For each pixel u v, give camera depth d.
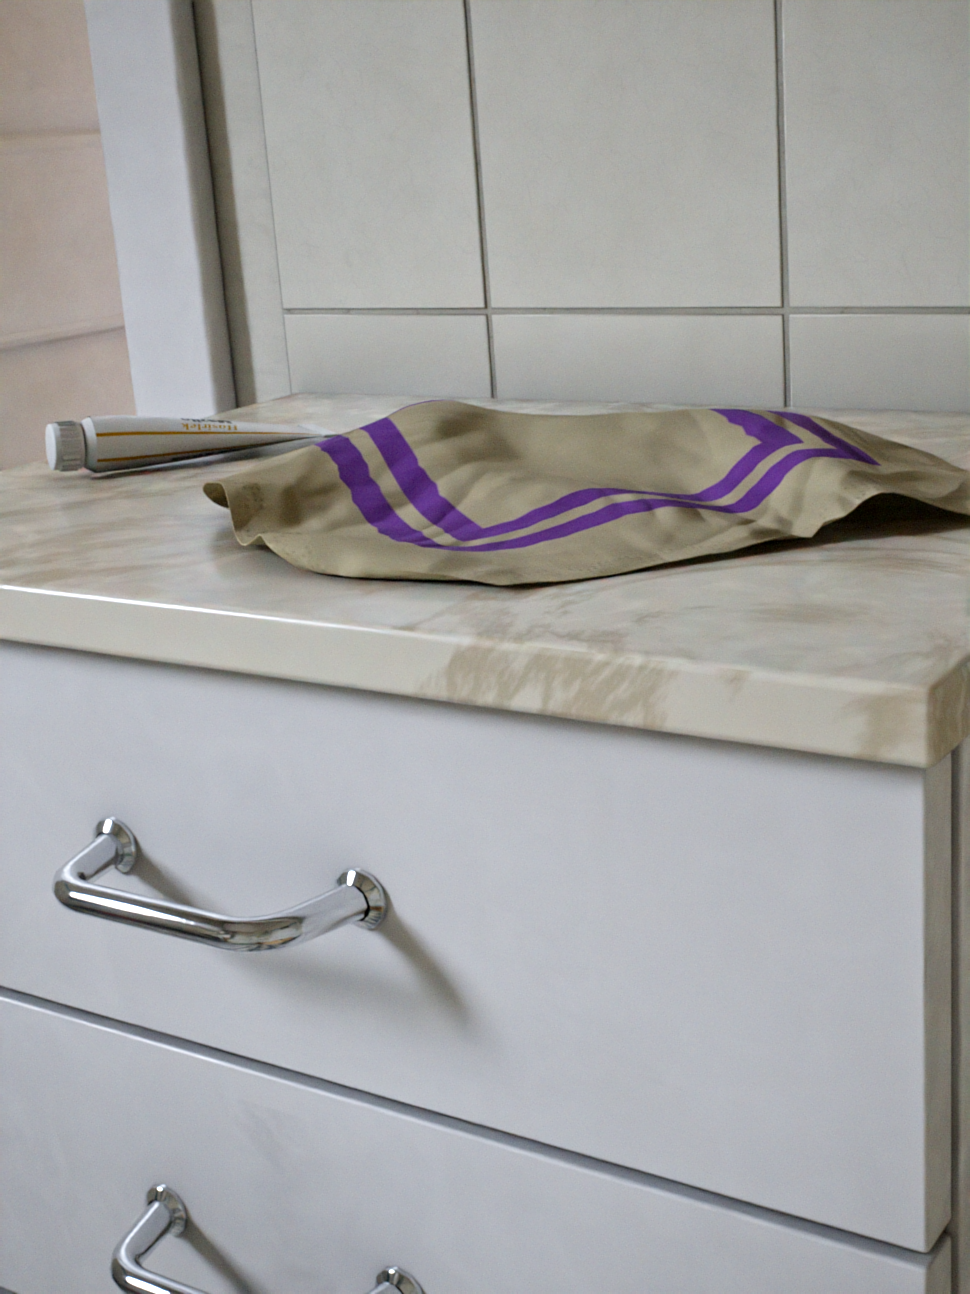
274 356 0.932
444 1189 0.553
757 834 0.456
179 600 0.534
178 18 0.888
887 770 0.431
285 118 0.882
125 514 0.658
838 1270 0.480
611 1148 0.512
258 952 0.518
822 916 0.452
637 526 0.561
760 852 0.457
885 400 0.754
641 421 0.646
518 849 0.500
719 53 0.752
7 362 1.896
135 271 0.944
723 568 0.523
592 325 0.821
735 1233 0.496
